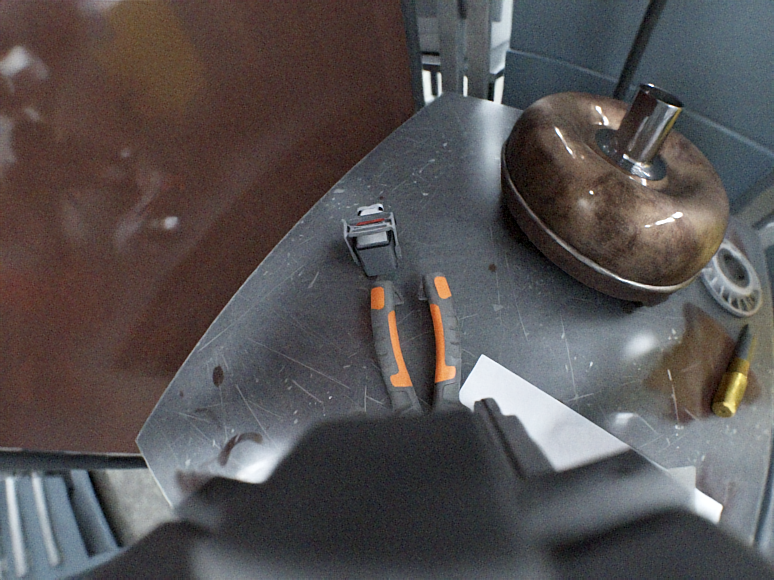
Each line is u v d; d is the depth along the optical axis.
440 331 0.194
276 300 0.268
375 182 0.311
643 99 0.104
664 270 0.124
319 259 0.278
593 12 0.201
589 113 0.171
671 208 0.107
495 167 0.286
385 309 0.208
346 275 0.263
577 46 0.263
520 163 0.186
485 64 0.357
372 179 0.315
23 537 0.397
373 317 0.211
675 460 0.121
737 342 0.129
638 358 0.167
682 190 0.121
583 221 0.149
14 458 0.138
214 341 0.265
